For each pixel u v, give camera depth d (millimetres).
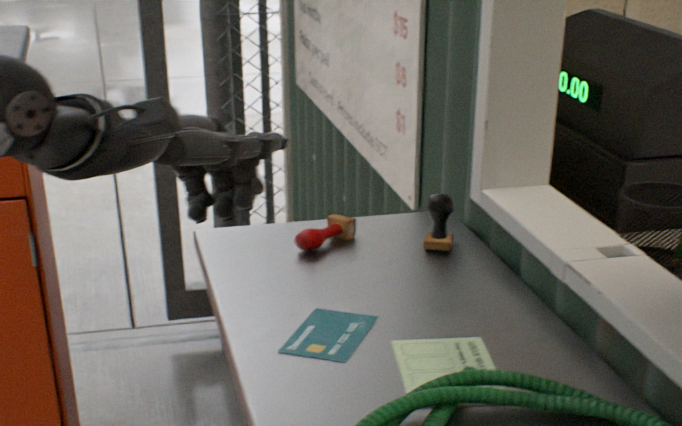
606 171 1149
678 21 2089
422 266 960
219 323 867
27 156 612
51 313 1537
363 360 788
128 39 6552
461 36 1042
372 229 1052
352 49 1430
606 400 707
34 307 1499
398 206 1365
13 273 1467
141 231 3340
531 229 910
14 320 1502
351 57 1441
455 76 1065
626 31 1242
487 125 984
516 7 936
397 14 1199
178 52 6146
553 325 843
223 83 2223
